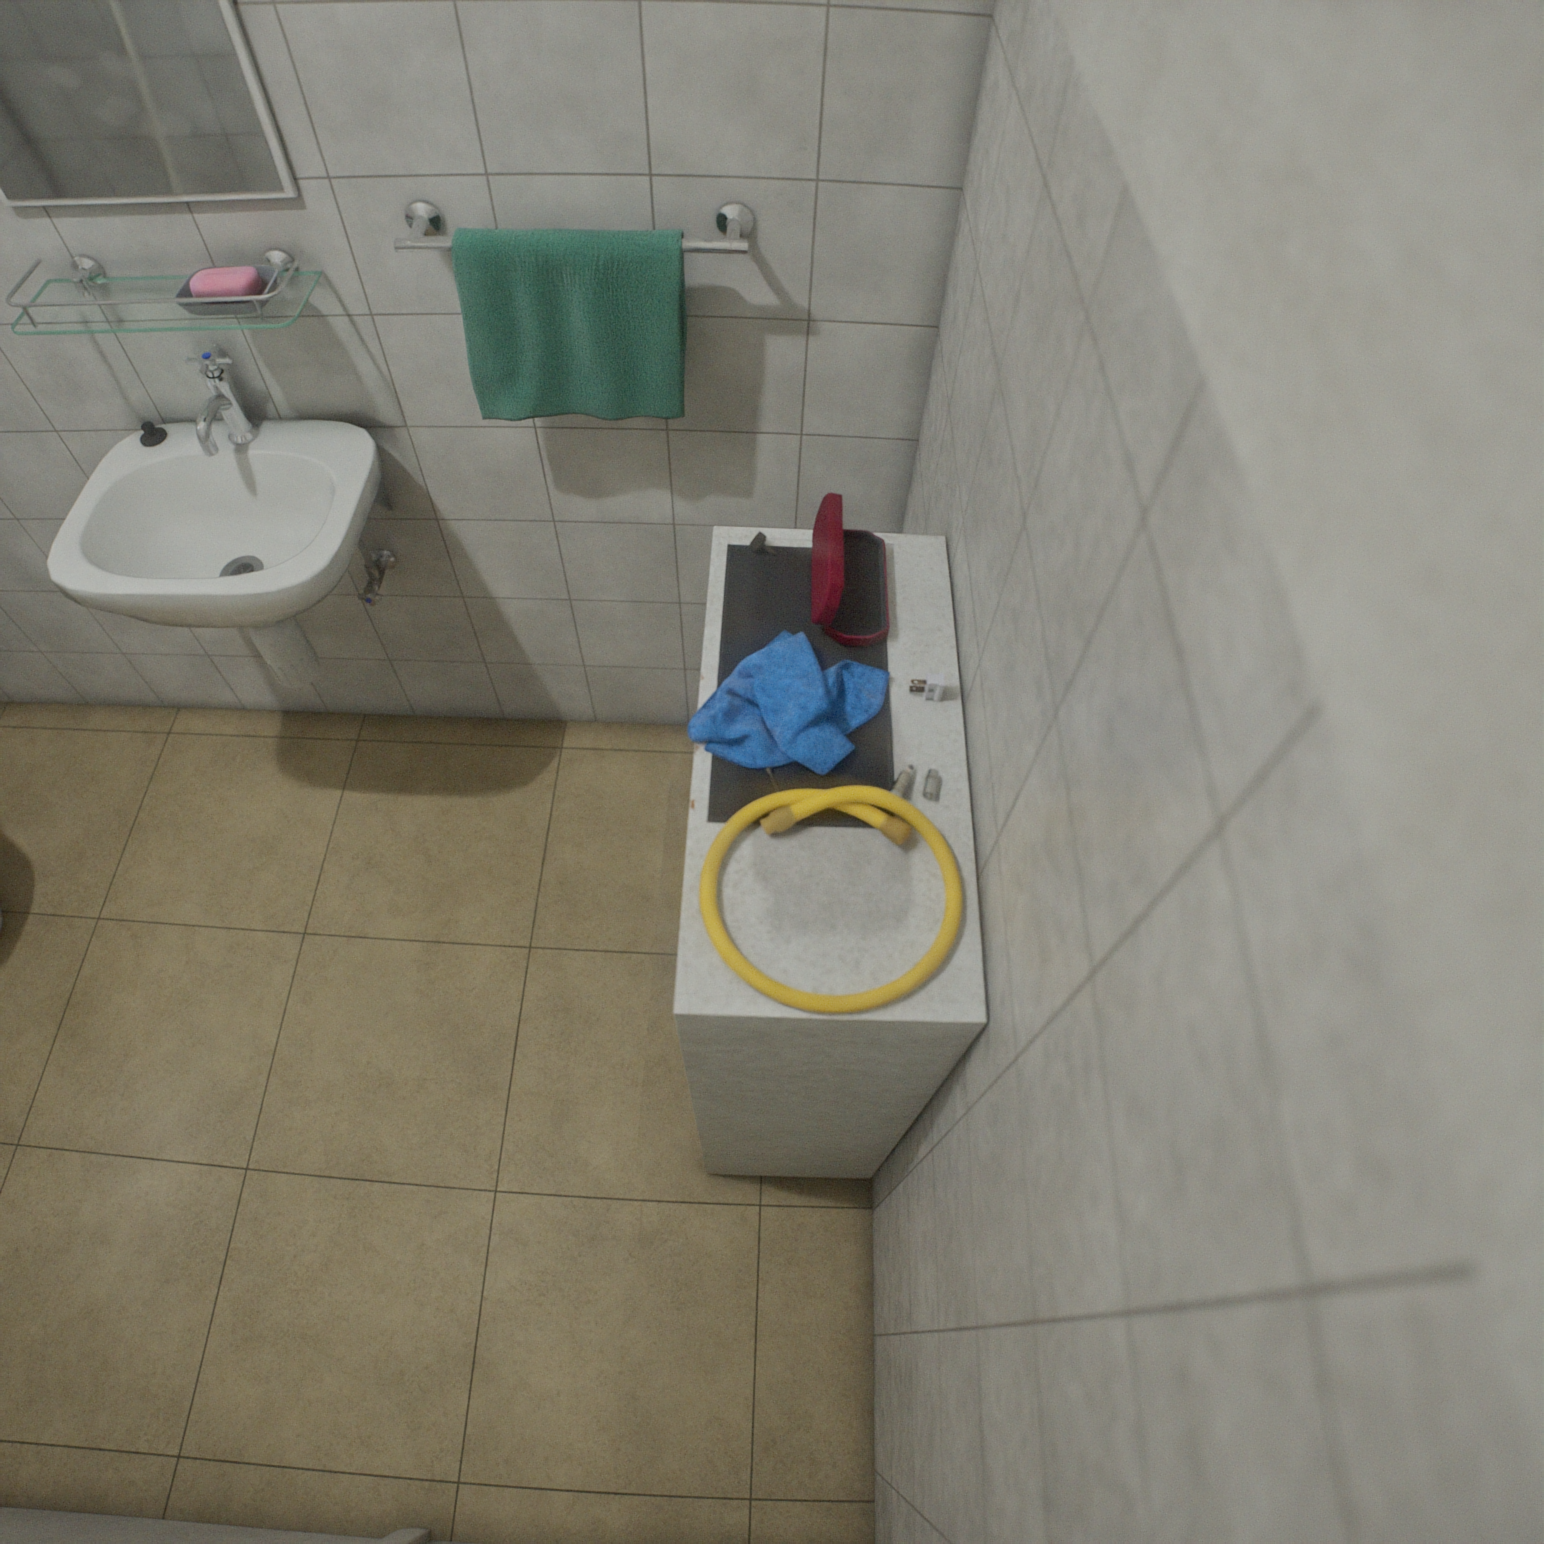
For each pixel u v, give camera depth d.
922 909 0.941
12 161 1.084
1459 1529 0.253
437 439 1.489
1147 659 0.546
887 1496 1.279
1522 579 0.255
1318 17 0.355
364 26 0.982
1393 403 0.316
